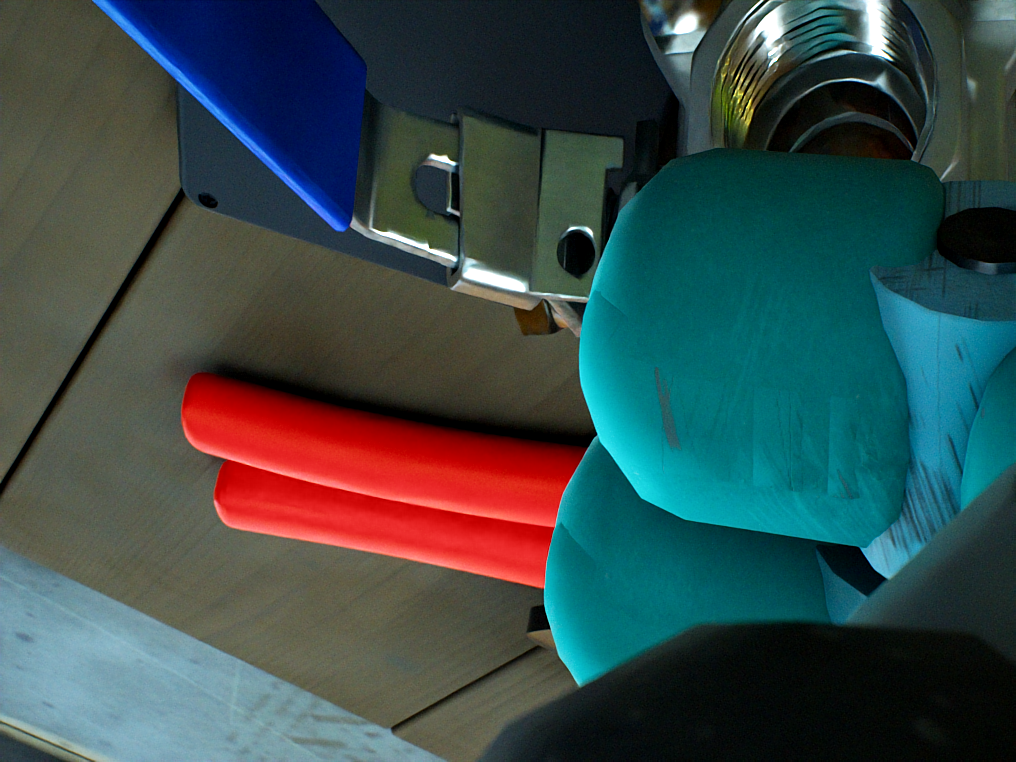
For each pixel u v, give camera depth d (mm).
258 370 336
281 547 406
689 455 96
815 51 185
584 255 216
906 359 89
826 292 91
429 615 420
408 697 471
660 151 253
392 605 420
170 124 275
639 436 97
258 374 338
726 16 175
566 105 229
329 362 327
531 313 216
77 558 441
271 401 332
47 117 281
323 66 182
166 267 312
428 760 3094
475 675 446
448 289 297
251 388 334
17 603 2896
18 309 338
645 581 109
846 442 91
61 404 369
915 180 94
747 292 92
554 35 218
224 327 325
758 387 92
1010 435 83
